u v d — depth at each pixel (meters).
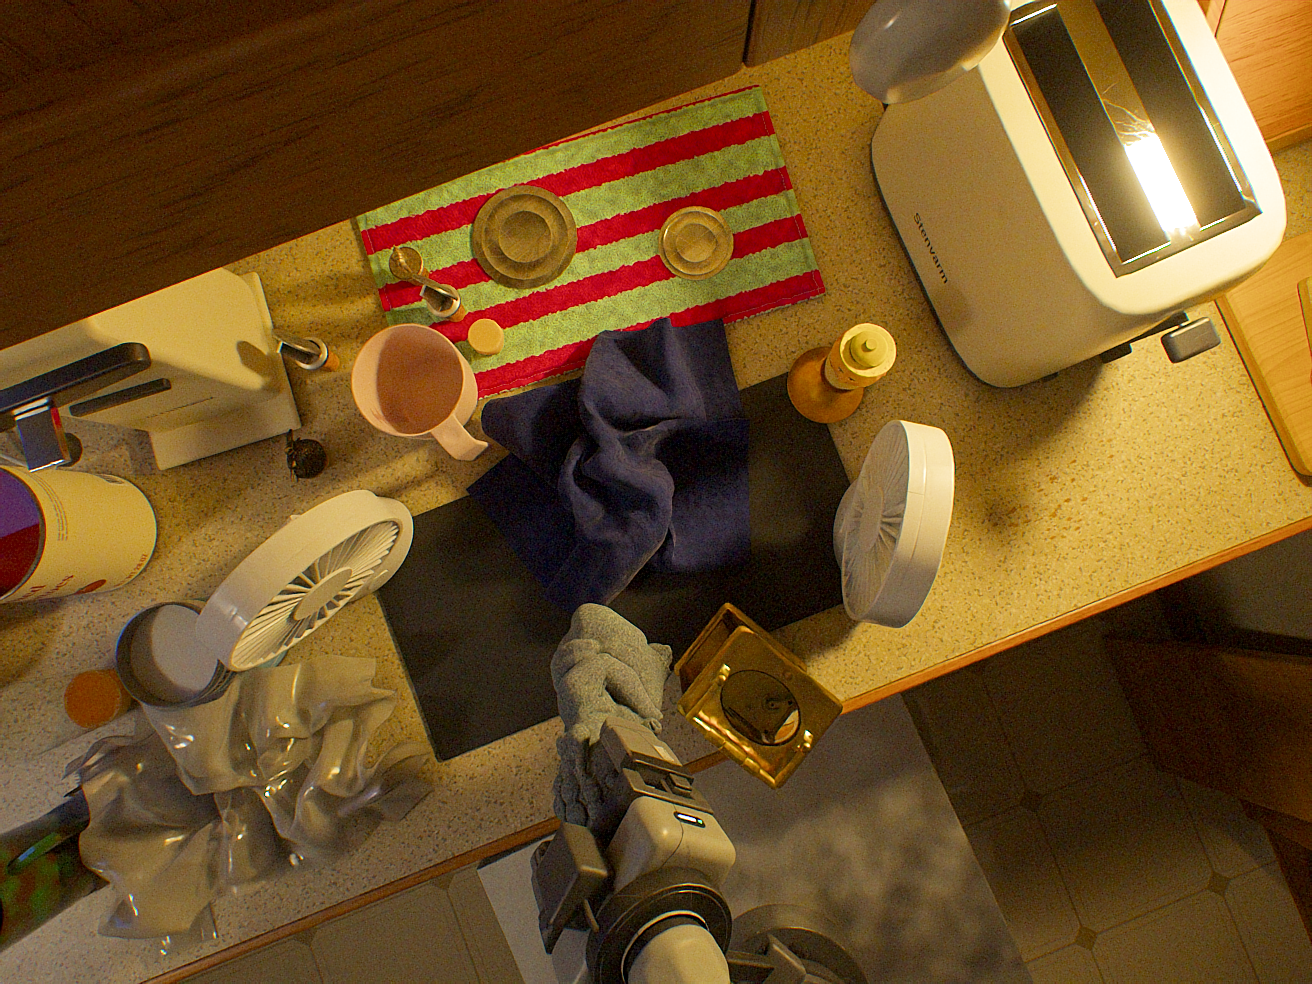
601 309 0.638
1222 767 1.349
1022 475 0.639
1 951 0.529
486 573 0.629
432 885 1.511
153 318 0.479
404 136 0.144
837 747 0.793
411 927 1.507
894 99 0.147
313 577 0.476
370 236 0.639
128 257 0.148
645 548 0.572
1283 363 0.627
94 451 0.632
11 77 0.109
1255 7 0.505
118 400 0.507
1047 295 0.480
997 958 0.784
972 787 1.530
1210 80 0.459
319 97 0.125
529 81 0.142
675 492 0.629
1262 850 1.530
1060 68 0.476
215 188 0.138
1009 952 0.785
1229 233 0.455
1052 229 0.455
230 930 0.616
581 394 0.567
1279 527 0.639
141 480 0.632
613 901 0.325
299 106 0.126
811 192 0.648
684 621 0.628
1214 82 0.459
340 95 0.127
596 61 0.144
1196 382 0.644
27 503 0.530
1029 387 0.642
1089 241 0.454
